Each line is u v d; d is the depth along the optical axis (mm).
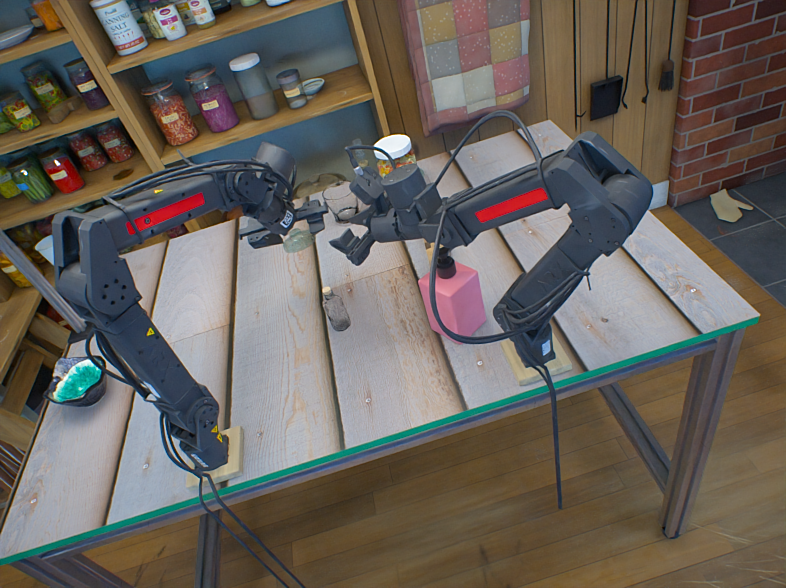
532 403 921
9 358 1532
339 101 1619
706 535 1463
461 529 1628
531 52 1931
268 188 867
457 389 911
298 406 963
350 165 2070
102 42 1447
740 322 882
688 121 2197
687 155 2305
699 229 2333
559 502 1096
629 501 1576
